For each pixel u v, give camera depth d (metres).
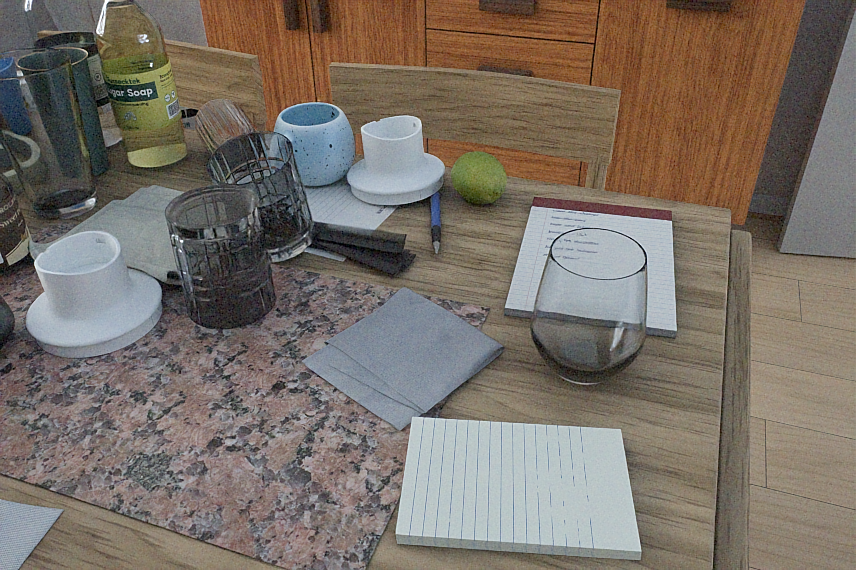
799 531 1.342
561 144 1.035
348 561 0.457
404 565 0.456
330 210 0.818
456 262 0.730
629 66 1.712
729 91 1.667
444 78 1.047
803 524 1.354
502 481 0.496
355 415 0.559
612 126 0.989
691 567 0.452
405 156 0.807
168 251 0.744
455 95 1.057
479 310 0.664
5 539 0.474
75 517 0.489
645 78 1.714
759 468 1.462
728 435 0.574
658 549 0.462
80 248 0.652
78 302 0.610
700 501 0.492
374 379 0.587
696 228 0.776
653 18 1.636
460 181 0.797
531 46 1.764
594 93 0.975
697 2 1.561
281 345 0.628
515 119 1.045
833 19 1.907
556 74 1.781
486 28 1.777
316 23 1.891
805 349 1.752
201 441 0.540
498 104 1.043
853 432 1.535
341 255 0.743
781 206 2.212
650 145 1.799
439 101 1.069
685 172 1.807
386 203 0.813
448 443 0.523
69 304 0.610
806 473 1.450
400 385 0.579
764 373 1.686
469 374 0.587
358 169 0.847
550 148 1.046
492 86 1.032
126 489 0.505
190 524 0.481
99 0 2.661
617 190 1.895
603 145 1.009
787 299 1.913
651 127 1.774
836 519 1.362
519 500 0.483
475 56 1.826
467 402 0.571
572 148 1.031
